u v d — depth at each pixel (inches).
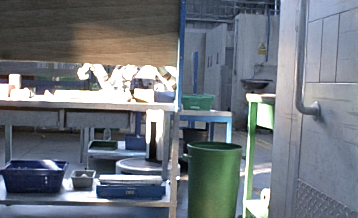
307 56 53.38
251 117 98.53
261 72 332.39
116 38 93.32
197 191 105.22
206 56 457.91
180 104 95.47
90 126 97.68
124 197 100.59
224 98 387.09
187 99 166.04
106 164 177.97
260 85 333.20
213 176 103.04
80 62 92.75
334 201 45.09
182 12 93.74
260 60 331.45
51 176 100.78
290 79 68.93
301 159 54.24
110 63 93.62
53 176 110.44
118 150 169.10
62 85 240.17
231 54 472.14
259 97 90.51
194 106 167.17
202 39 464.35
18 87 102.87
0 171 98.10
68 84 241.60
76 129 296.93
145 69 124.79
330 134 46.77
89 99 101.57
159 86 132.16
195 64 254.77
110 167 172.41
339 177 44.43
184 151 174.88
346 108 43.50
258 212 90.65
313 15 51.88
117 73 128.57
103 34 92.88
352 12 42.73
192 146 105.67
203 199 104.40
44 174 99.76
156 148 138.50
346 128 43.38
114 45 93.40
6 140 112.64
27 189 100.77
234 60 340.73
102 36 92.89
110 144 175.70
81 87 242.75
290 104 68.63
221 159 102.56
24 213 108.68
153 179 110.08
